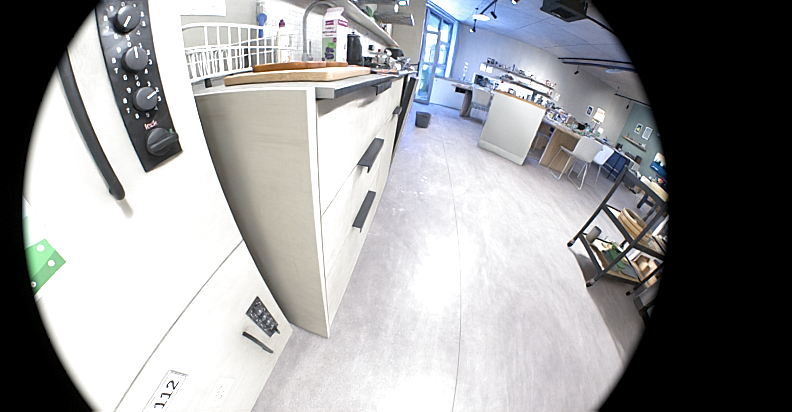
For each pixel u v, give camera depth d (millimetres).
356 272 1037
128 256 140
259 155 253
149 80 117
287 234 346
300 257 381
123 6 58
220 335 304
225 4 441
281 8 682
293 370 653
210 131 256
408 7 2618
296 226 321
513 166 2287
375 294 941
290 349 719
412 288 967
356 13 1185
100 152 83
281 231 347
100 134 94
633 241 532
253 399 460
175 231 198
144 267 160
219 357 303
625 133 3522
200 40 439
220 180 321
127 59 85
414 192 1622
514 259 1092
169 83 140
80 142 78
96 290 104
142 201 150
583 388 400
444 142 2648
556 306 794
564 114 4194
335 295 638
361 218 624
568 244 1146
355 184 500
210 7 400
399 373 655
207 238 253
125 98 103
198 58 465
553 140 2209
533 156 2812
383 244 1190
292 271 435
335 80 252
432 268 1061
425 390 592
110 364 104
